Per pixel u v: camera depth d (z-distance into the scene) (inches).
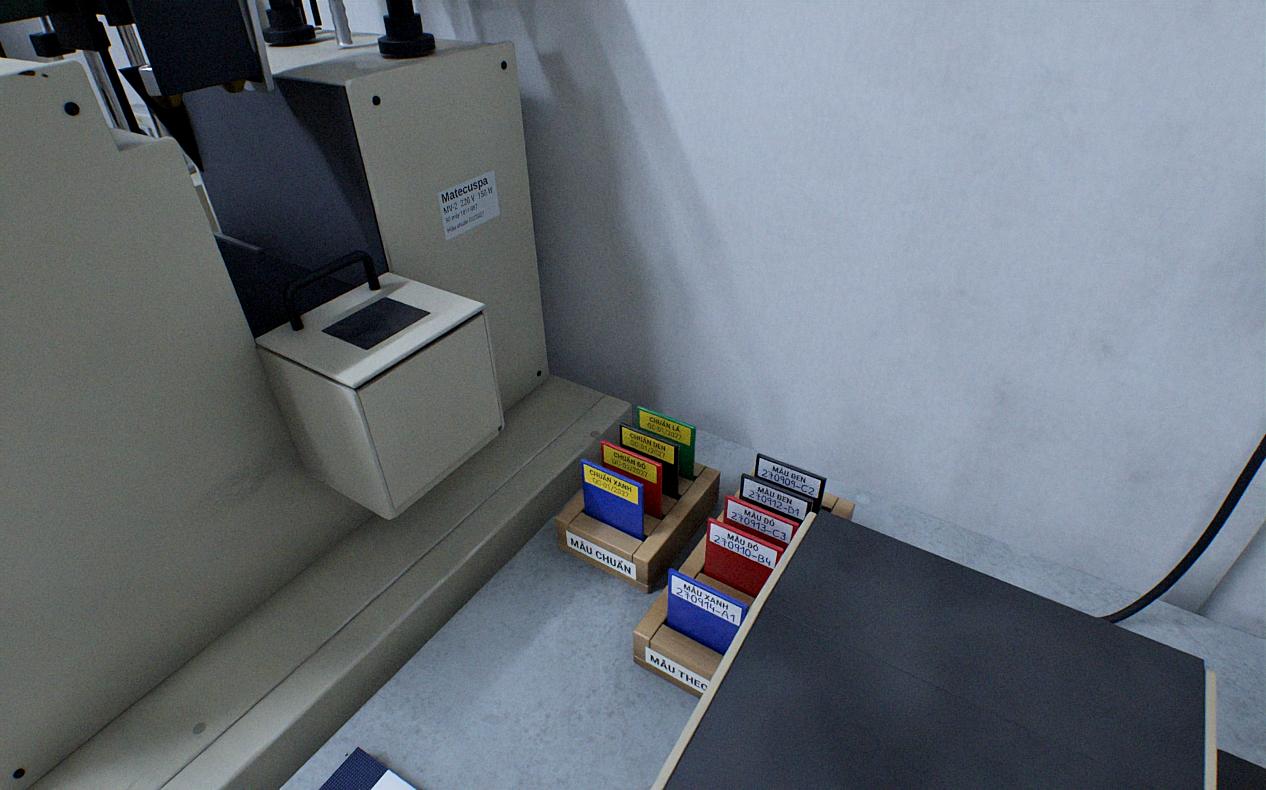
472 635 18.10
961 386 19.72
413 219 18.85
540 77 22.27
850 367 21.45
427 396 16.34
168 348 14.37
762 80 18.39
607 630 18.14
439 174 19.11
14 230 11.50
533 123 23.40
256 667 16.99
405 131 17.70
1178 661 9.14
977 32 15.16
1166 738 8.30
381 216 17.93
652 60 19.83
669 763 8.77
